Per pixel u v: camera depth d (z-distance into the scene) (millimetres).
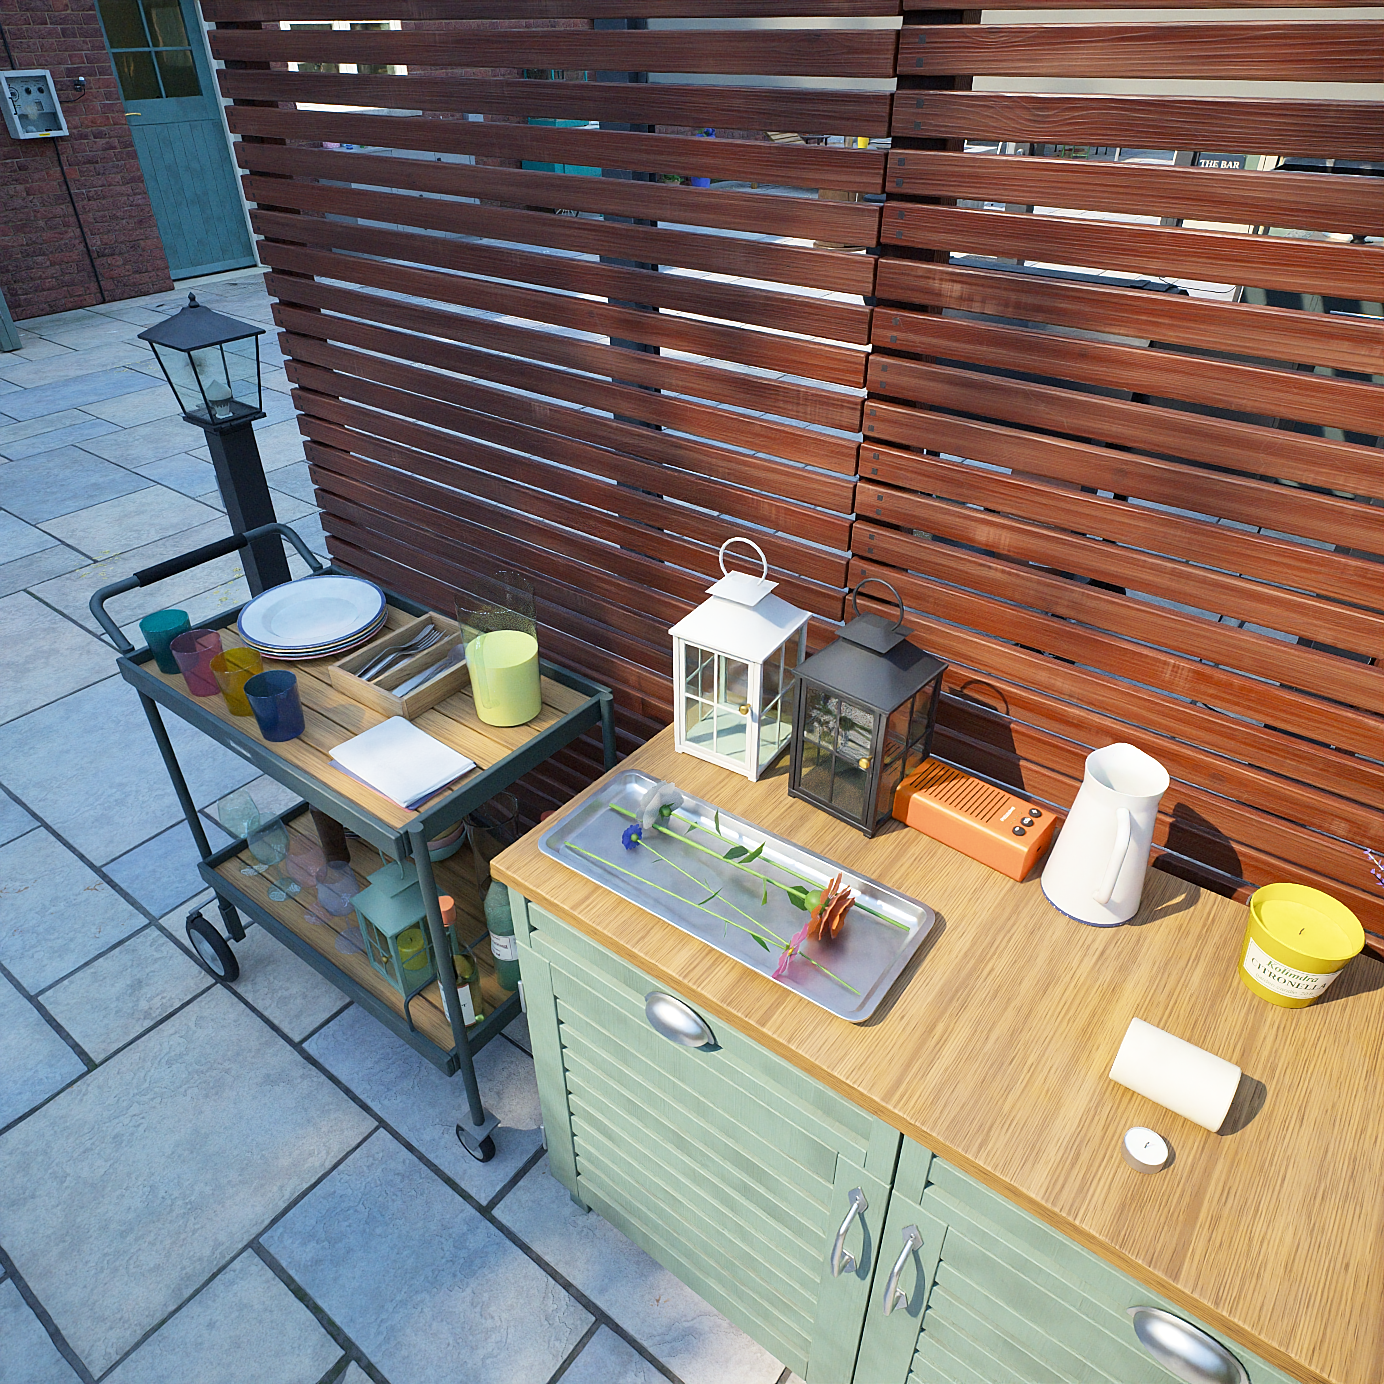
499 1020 1731
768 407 1370
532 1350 1581
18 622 3511
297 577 3775
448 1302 1642
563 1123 1560
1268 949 1035
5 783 2770
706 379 1412
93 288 7369
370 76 1545
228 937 2180
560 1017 1399
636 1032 1271
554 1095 1531
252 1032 2082
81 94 6898
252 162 1824
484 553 1944
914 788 1278
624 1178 1520
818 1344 1357
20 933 2314
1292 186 908
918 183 1111
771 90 1165
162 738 1882
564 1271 1681
